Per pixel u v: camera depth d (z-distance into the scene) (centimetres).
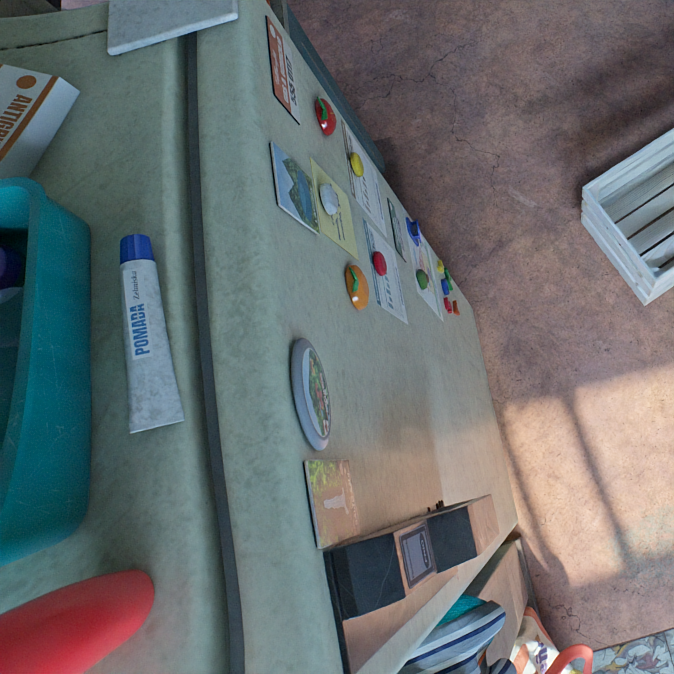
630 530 158.0
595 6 216.1
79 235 40.3
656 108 201.2
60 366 35.6
